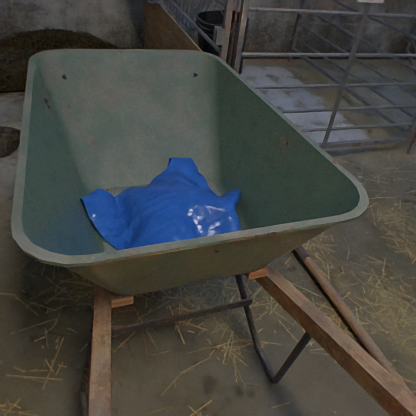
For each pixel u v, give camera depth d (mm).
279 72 3201
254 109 1113
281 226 681
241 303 1148
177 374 1136
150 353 1177
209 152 1214
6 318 1212
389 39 3710
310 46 3159
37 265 1386
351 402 1130
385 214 1856
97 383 664
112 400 1059
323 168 884
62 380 1085
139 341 1203
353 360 738
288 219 927
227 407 1079
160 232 895
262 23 3230
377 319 1372
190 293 1367
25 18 2684
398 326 1358
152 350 1185
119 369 1128
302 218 894
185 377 1132
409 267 1594
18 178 701
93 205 956
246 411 1077
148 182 1136
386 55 1882
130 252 594
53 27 2768
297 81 3089
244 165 1096
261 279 969
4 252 1415
